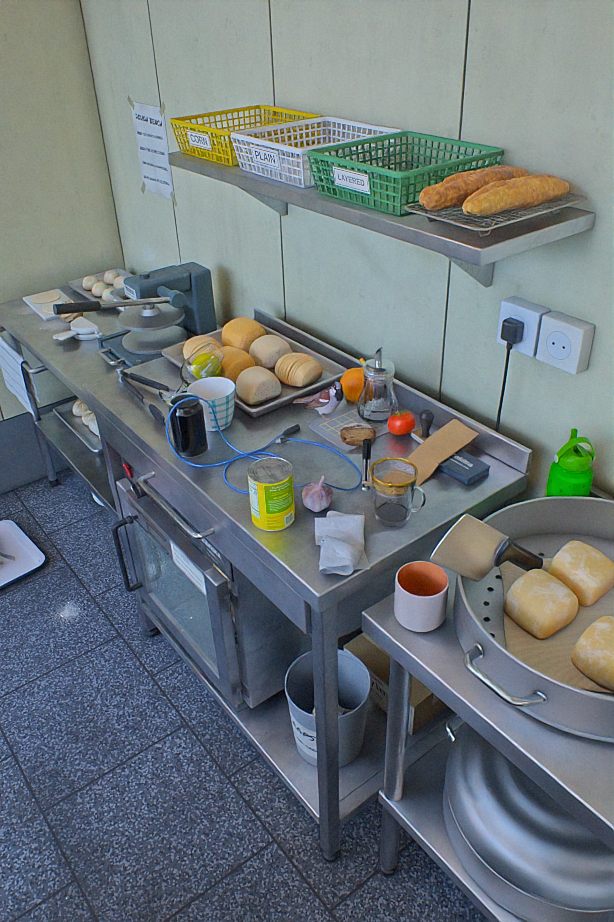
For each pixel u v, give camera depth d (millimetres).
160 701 1983
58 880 1591
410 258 1499
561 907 1152
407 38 1295
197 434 1406
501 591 1163
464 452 1396
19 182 2347
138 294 1934
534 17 1090
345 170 1175
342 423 1524
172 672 2064
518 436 1441
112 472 1829
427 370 1585
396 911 1519
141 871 1604
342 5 1388
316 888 1564
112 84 2259
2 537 2581
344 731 1548
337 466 1399
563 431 1345
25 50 2190
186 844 1652
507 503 1380
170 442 1397
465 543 1036
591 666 995
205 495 1339
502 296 1343
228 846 1646
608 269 1151
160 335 2077
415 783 1441
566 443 1217
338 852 1616
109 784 1782
